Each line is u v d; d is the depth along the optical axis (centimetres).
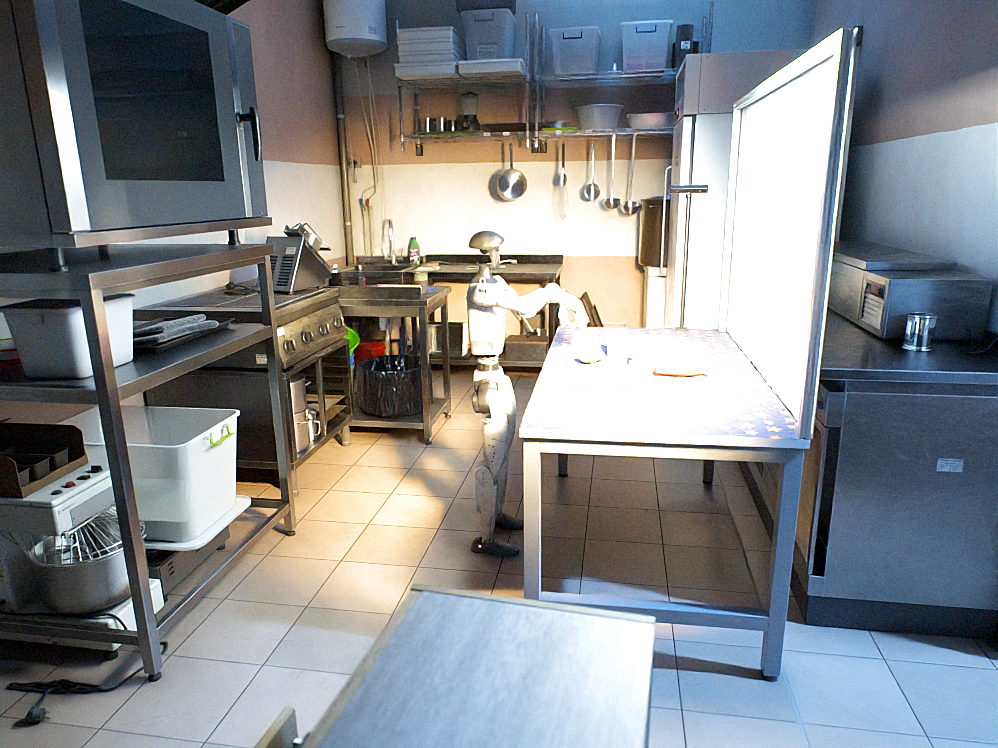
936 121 293.4
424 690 111.4
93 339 189.9
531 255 568.0
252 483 366.3
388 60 552.1
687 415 213.9
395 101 559.4
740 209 310.6
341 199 585.1
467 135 522.1
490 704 108.1
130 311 222.7
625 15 515.4
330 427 392.6
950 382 210.9
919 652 227.1
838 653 227.2
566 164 549.8
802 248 208.5
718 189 381.1
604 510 329.9
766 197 258.3
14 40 168.6
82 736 197.2
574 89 534.5
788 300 223.9
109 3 189.8
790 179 225.2
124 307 219.7
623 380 252.1
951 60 281.6
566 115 540.4
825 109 189.5
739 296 307.4
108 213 191.9
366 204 585.2
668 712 202.9
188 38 225.4
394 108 560.9
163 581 257.2
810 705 204.8
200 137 233.4
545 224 564.6
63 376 205.3
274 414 294.8
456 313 596.6
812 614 240.4
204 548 282.5
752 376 256.2
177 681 218.8
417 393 425.0
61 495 217.1
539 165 553.4
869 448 222.1
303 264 374.4
